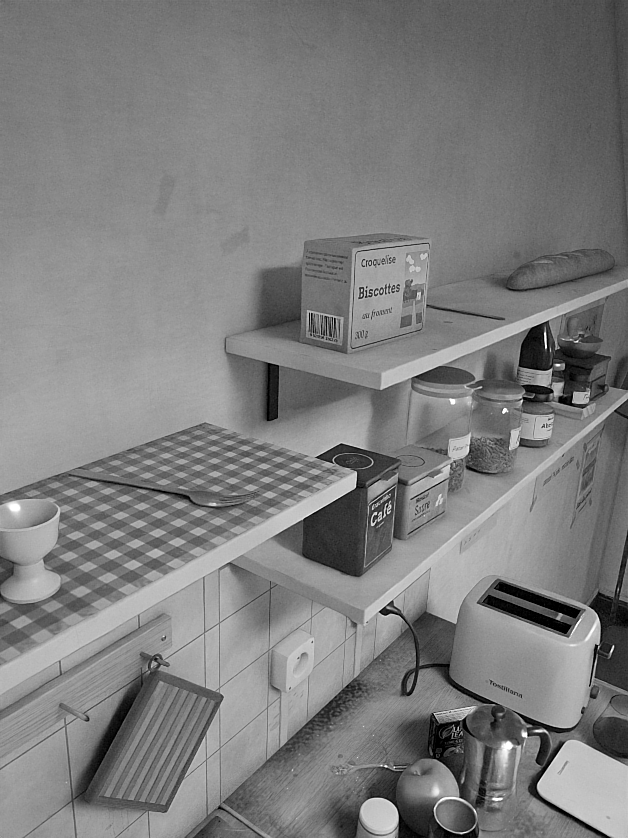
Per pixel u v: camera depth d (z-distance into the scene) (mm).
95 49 656
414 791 1034
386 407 1253
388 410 1261
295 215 937
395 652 1456
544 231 1672
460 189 1290
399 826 1075
